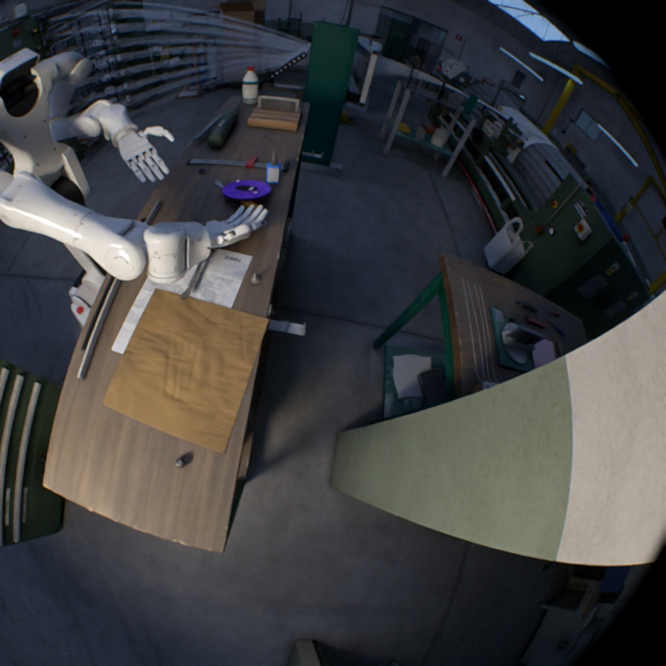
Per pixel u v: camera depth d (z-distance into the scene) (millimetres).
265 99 816
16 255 1836
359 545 1222
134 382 482
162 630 944
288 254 1864
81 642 765
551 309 841
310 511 1295
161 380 487
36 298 1671
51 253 1833
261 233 622
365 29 3445
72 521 1157
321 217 2023
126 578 1067
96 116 451
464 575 1091
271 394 1516
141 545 1163
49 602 865
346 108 3074
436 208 2230
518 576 1000
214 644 936
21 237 1922
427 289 1036
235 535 1231
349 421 1479
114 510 395
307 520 1276
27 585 876
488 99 1928
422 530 1243
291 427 1456
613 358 142
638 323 96
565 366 235
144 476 424
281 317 1685
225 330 527
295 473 1368
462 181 2558
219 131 730
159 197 666
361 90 1488
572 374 219
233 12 1797
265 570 1161
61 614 844
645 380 79
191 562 1154
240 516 1272
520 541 218
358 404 1515
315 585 1130
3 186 308
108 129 469
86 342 502
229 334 525
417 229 2071
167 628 956
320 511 1296
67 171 583
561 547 136
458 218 2218
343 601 1084
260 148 773
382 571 1154
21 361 1485
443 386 1336
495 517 297
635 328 102
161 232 412
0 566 870
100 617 911
